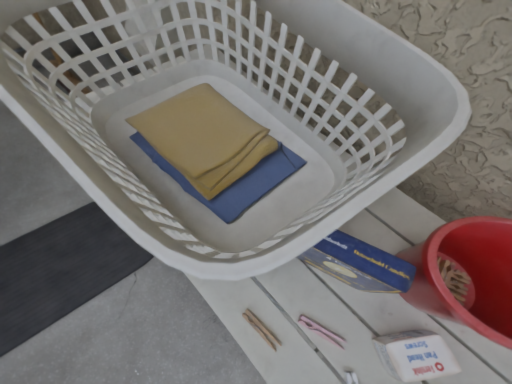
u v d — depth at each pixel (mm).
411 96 340
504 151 378
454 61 351
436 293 318
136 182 424
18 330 1047
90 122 511
